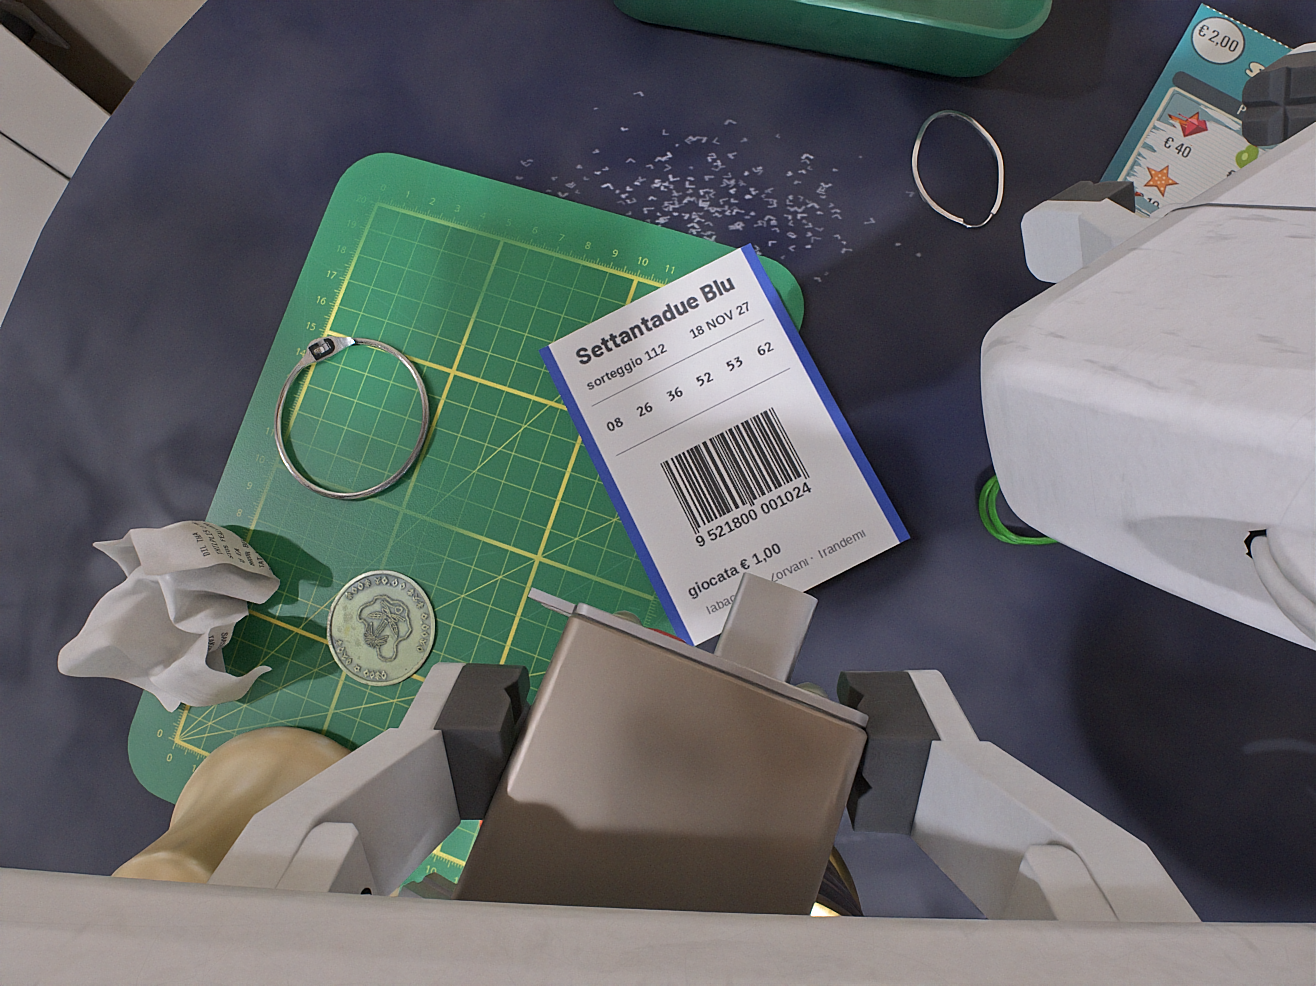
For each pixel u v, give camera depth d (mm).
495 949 53
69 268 242
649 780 87
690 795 85
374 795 81
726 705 88
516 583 215
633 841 85
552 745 90
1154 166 215
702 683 89
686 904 82
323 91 241
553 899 84
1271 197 95
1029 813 73
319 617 219
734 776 85
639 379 217
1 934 54
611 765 88
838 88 226
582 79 233
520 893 85
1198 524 81
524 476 218
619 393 217
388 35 241
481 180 230
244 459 226
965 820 82
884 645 207
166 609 214
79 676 204
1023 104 221
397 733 89
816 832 82
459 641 215
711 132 228
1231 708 198
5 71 693
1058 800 74
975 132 221
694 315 218
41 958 52
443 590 217
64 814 221
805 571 207
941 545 209
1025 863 68
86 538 230
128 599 209
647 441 216
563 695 92
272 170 239
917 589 208
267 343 232
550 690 93
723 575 209
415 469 221
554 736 91
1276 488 70
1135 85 219
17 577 231
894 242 219
